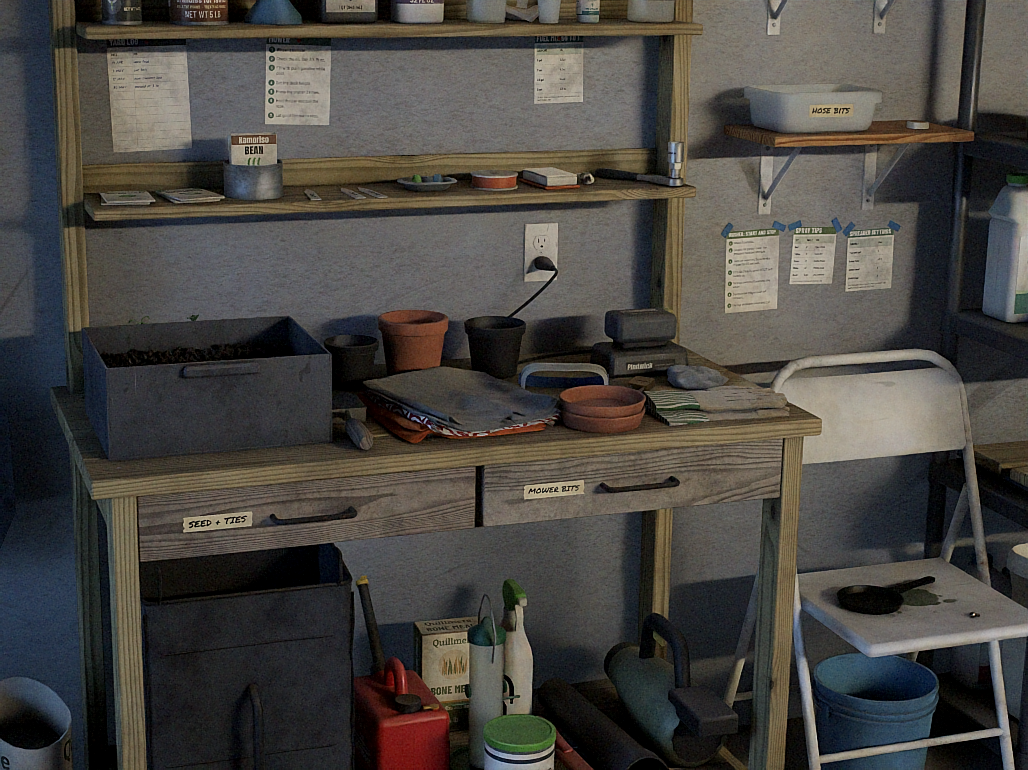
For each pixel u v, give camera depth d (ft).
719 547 12.657
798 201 12.198
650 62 11.591
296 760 10.159
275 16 10.171
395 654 12.011
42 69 10.344
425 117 11.178
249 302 11.088
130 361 9.977
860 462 12.880
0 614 11.041
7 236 10.506
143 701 9.391
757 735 10.910
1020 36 12.467
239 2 10.548
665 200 11.607
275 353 10.261
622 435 9.933
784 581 10.546
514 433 9.938
